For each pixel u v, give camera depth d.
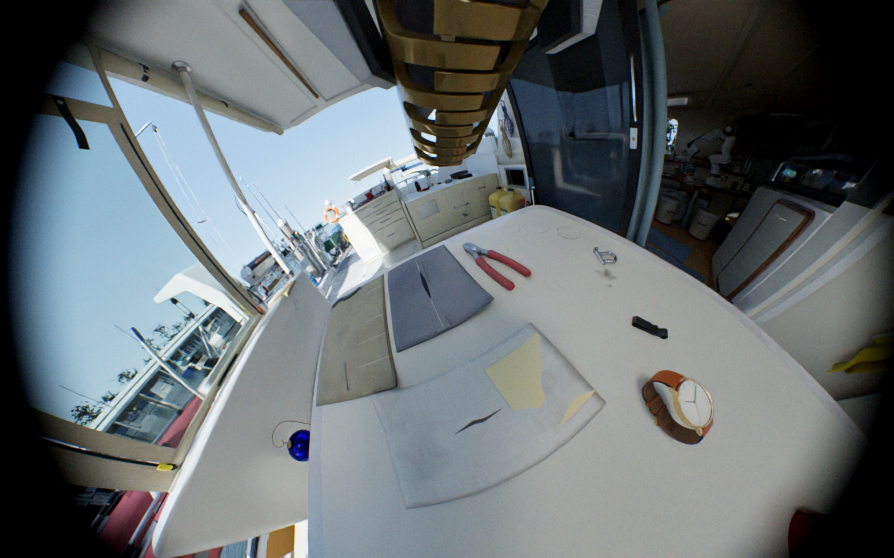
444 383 0.153
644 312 0.109
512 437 0.083
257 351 0.201
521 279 0.249
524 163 1.352
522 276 0.254
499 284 0.256
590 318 0.151
